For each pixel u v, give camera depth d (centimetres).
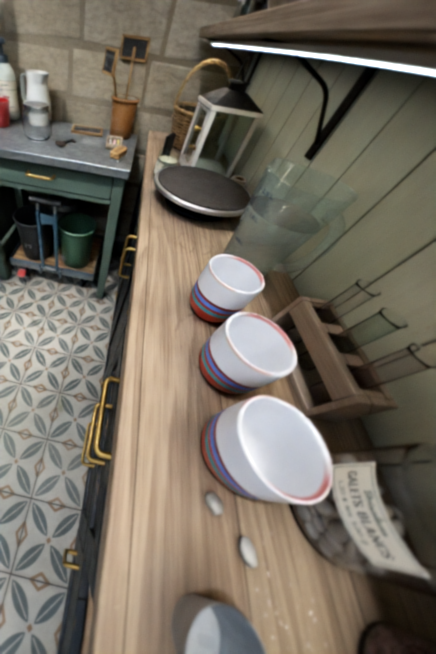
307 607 18.9
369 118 36.7
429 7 11.7
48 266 137.4
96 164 83.6
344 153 40.5
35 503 82.7
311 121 50.0
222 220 60.8
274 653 17.1
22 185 98.0
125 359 33.0
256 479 17.7
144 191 66.9
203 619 18.0
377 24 14.7
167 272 45.3
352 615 18.7
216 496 23.0
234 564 20.4
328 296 38.7
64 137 99.4
